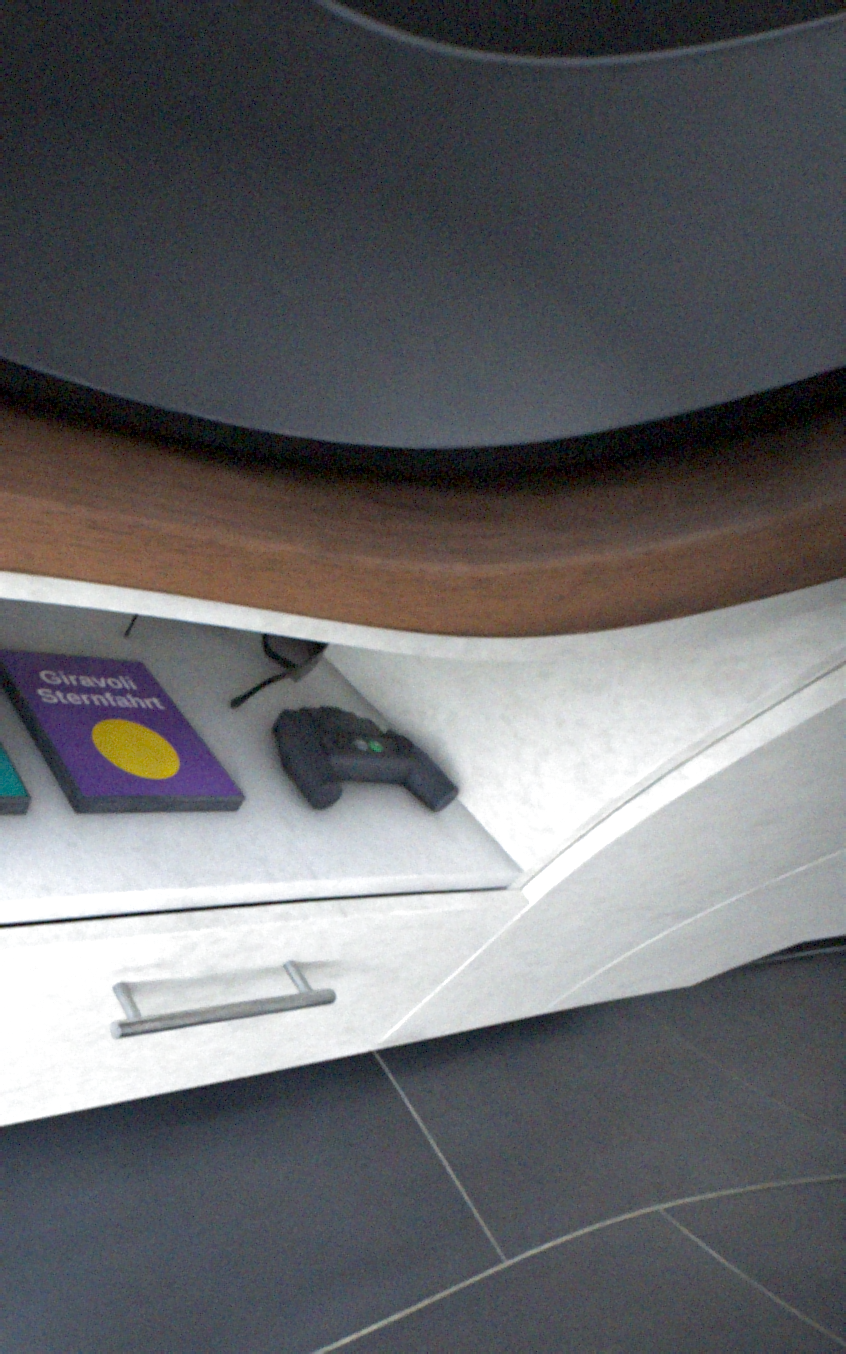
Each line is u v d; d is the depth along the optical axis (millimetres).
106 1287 656
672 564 354
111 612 674
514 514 348
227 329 261
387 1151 835
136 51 226
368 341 284
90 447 265
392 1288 736
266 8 234
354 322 278
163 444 291
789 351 375
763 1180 979
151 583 260
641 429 368
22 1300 629
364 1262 744
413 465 328
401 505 329
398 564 290
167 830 501
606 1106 996
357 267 270
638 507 366
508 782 622
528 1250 813
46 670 551
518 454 346
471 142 269
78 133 226
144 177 235
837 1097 1108
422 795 622
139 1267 675
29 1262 649
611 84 282
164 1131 766
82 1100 657
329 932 548
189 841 501
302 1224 749
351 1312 708
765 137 315
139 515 240
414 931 598
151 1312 654
